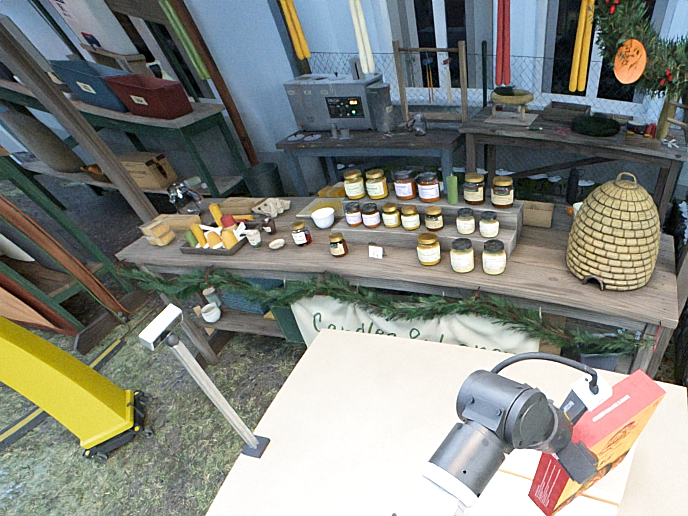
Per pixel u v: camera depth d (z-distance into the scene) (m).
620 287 1.257
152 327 0.592
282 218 1.634
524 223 1.508
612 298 1.255
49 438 1.983
